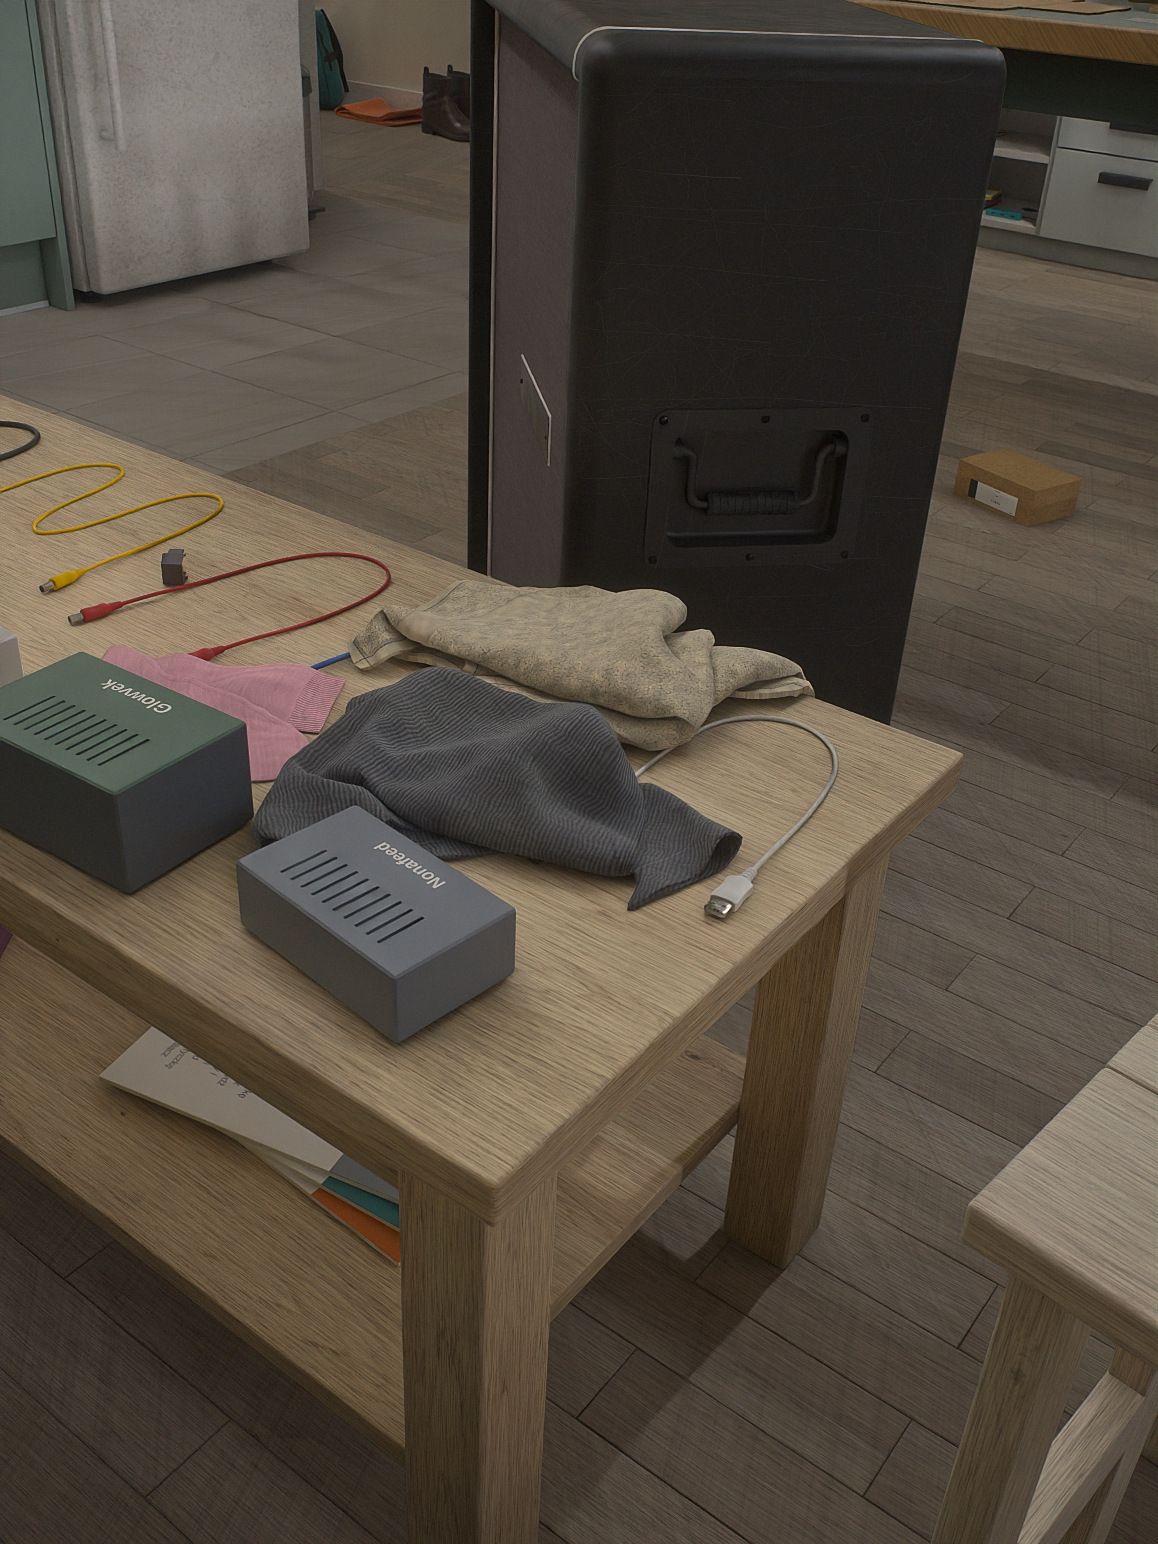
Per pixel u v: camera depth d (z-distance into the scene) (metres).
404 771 0.824
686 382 1.129
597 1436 0.971
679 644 0.941
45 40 2.885
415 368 2.901
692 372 1.125
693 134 1.035
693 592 1.225
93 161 2.962
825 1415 0.992
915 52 1.040
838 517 1.210
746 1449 0.968
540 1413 0.798
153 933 0.728
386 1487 0.935
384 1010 0.660
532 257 1.484
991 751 1.745
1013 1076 1.278
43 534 1.125
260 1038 0.670
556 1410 0.986
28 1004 1.107
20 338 2.949
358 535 1.151
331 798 0.791
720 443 1.181
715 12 1.175
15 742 0.752
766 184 1.061
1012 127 4.181
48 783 0.746
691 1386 1.006
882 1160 1.188
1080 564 2.228
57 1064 1.056
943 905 1.483
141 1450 0.948
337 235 3.824
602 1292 1.068
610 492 1.166
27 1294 1.044
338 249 3.698
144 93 3.000
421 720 0.872
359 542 1.140
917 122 1.056
